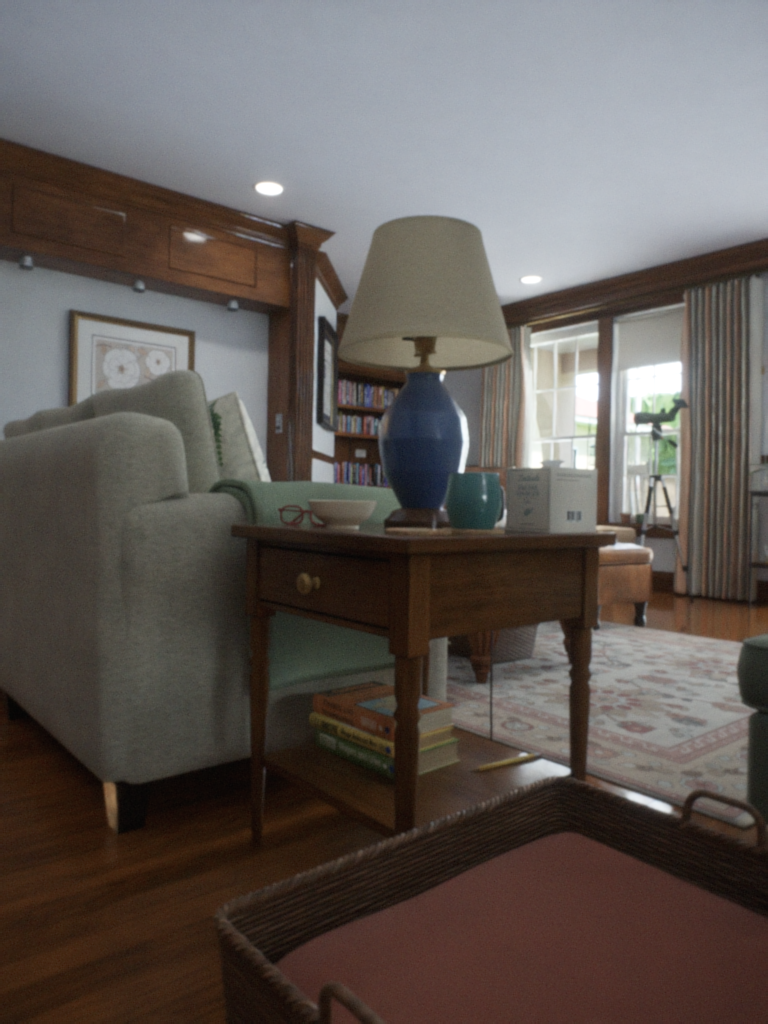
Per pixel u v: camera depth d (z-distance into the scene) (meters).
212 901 1.150
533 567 1.171
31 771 1.676
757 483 4.920
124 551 1.334
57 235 3.819
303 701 1.591
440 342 1.552
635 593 3.767
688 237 4.709
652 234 4.670
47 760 1.748
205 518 1.420
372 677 1.716
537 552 1.177
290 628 1.471
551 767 1.303
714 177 3.843
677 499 5.351
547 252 5.045
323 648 1.522
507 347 1.317
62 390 4.102
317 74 2.982
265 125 3.399
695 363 5.208
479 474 1.119
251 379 4.878
